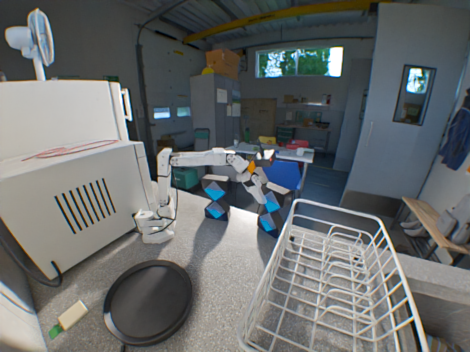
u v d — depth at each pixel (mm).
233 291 306
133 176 433
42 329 187
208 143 2530
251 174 416
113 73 3167
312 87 4738
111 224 396
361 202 1932
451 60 927
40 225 248
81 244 329
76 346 180
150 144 4543
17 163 287
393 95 1335
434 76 1063
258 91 5685
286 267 356
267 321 248
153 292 281
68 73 2397
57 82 492
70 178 291
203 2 3108
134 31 3208
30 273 193
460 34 793
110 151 360
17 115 406
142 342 194
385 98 1386
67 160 280
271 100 5529
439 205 1172
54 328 194
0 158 385
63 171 276
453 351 184
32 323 176
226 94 2515
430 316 237
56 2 1749
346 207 2054
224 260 381
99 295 272
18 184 207
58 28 1962
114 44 2946
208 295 297
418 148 1389
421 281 262
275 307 271
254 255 394
